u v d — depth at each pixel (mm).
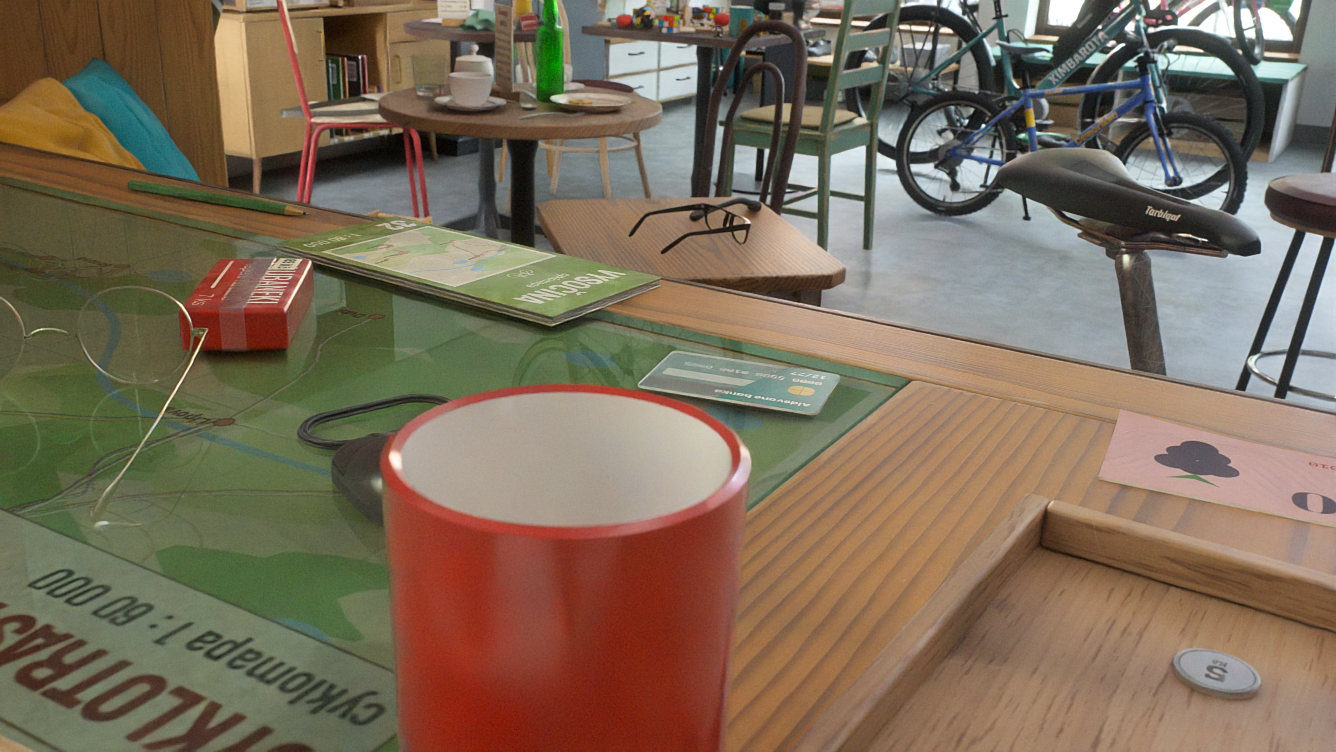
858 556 442
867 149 4489
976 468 516
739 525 275
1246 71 5186
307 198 4139
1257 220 5260
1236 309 4051
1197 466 523
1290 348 2615
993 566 396
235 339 611
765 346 653
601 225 1978
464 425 309
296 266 678
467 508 316
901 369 624
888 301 4006
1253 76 5182
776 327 679
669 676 267
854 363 630
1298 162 6546
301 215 874
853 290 4108
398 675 284
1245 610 406
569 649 255
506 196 5216
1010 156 4974
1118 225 1051
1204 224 942
